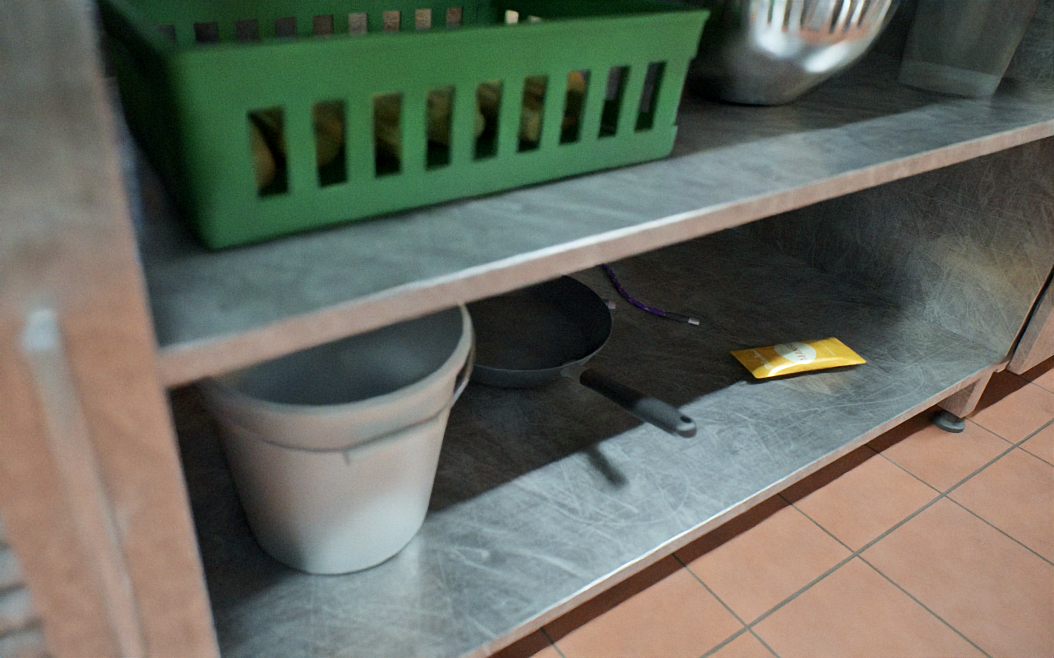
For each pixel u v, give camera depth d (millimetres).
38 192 238
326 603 609
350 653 570
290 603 608
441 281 393
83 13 241
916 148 627
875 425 836
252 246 423
